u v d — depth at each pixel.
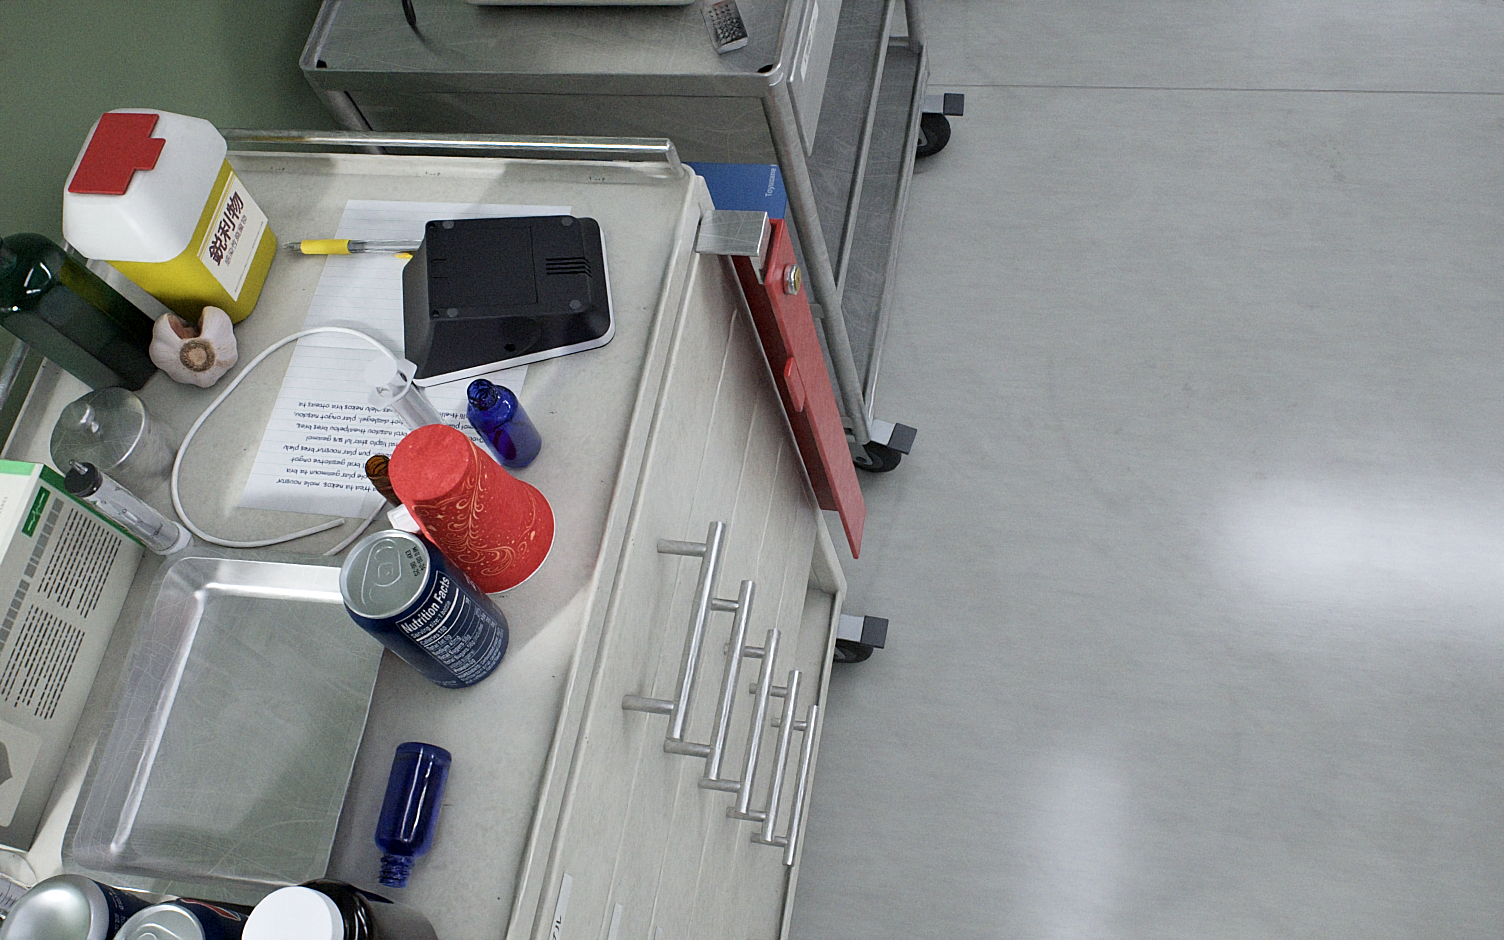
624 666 0.891
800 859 1.695
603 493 0.879
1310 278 1.915
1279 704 1.672
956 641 1.780
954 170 2.106
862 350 1.764
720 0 1.227
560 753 0.802
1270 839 1.607
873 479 1.903
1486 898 1.539
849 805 1.713
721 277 1.036
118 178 0.872
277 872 0.807
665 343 0.928
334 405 0.948
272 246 1.008
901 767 1.722
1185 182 2.021
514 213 0.994
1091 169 2.061
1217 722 1.676
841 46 1.651
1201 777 1.651
